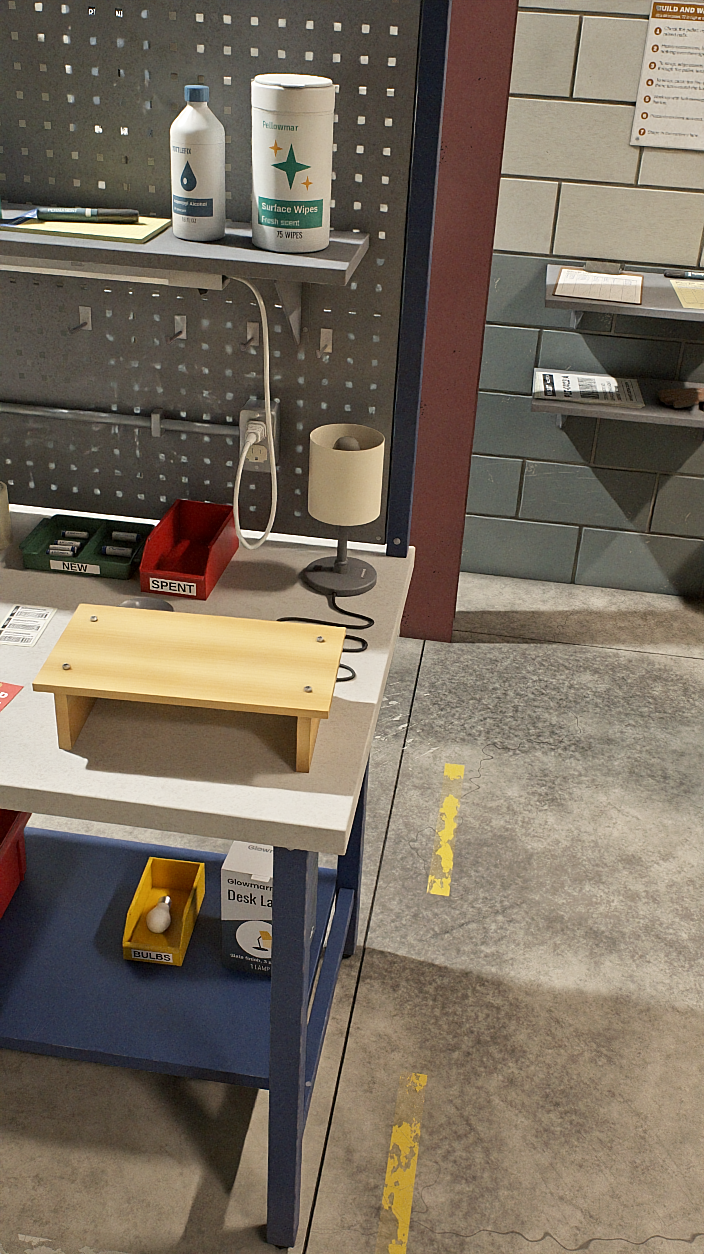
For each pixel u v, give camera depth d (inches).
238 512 78.12
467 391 124.27
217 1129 82.37
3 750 59.28
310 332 72.60
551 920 101.32
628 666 137.04
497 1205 78.51
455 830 110.76
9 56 67.23
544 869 106.77
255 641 61.56
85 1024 79.64
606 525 148.87
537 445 145.03
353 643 69.66
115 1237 75.34
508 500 149.11
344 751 60.60
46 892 90.06
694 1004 94.12
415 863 106.61
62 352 75.57
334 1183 79.29
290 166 61.63
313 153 61.65
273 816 55.97
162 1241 75.26
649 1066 88.75
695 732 126.32
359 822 89.21
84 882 91.17
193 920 87.27
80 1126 82.04
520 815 113.09
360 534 78.88
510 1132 83.31
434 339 122.07
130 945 83.69
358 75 65.10
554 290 124.11
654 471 144.71
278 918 60.93
